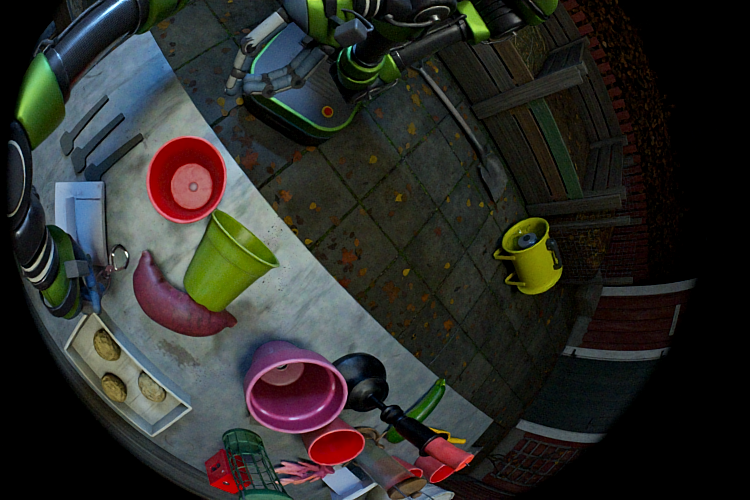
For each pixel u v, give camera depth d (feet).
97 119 1.051
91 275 0.666
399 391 1.662
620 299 7.409
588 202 5.172
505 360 6.182
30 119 0.225
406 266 5.045
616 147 5.548
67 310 0.383
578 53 4.452
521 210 6.843
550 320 7.414
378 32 1.251
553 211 6.189
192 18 3.780
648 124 5.798
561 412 5.512
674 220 5.833
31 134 0.241
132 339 1.003
